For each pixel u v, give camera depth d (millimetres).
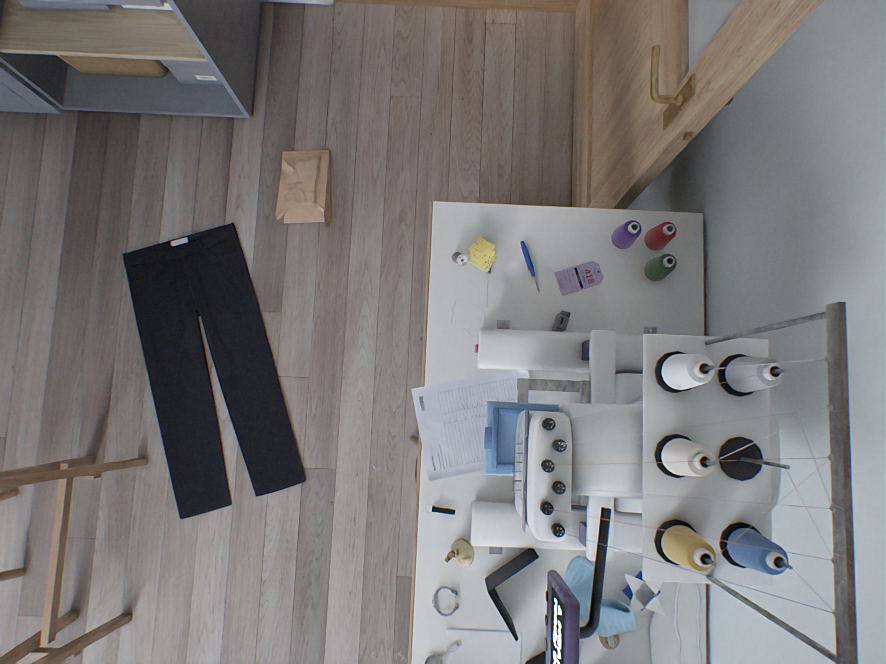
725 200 1316
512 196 2208
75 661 2012
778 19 837
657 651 1287
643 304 1373
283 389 2122
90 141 2221
